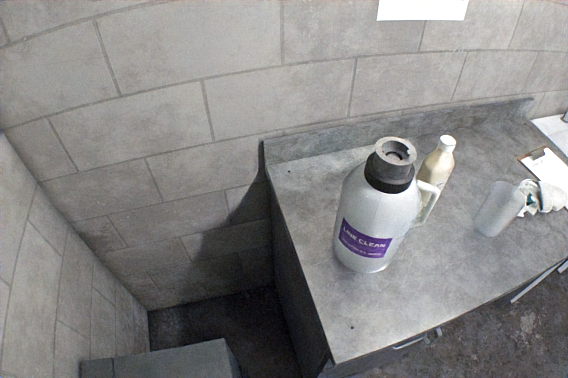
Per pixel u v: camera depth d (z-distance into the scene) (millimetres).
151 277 1332
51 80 627
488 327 1409
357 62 815
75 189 875
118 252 1147
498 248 751
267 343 1455
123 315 1238
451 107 1031
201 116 821
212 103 801
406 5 714
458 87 967
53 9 521
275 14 670
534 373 1195
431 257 751
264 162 995
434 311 657
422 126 1035
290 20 688
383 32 762
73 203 912
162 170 918
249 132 901
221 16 644
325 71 814
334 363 605
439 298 676
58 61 603
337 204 878
